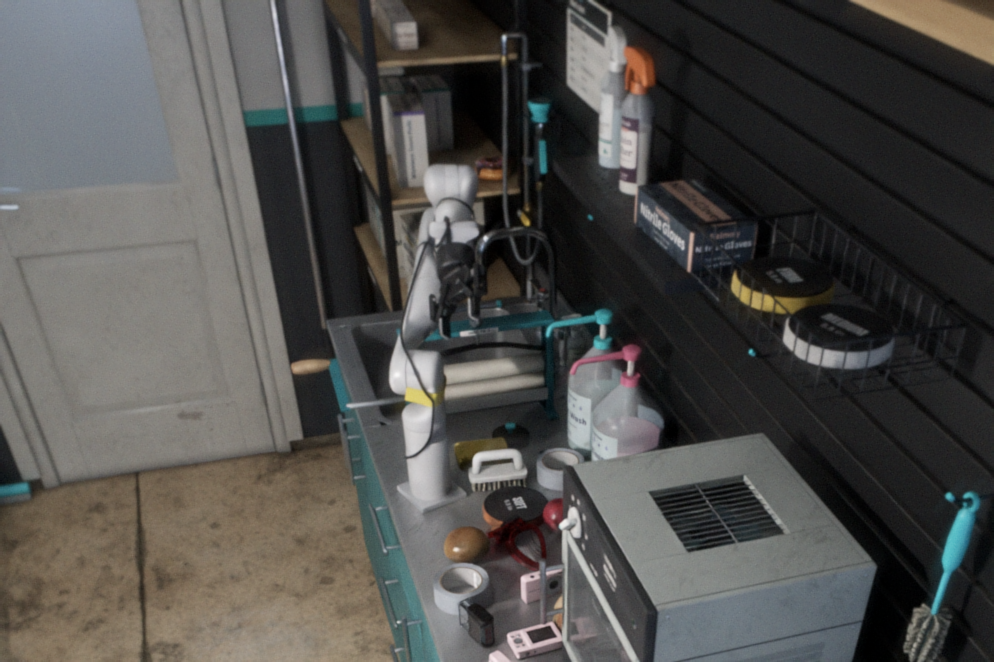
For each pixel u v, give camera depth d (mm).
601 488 1631
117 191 3379
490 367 2524
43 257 3445
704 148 1924
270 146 3421
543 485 2412
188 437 3999
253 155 3422
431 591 2129
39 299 3521
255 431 4070
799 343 1385
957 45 1222
